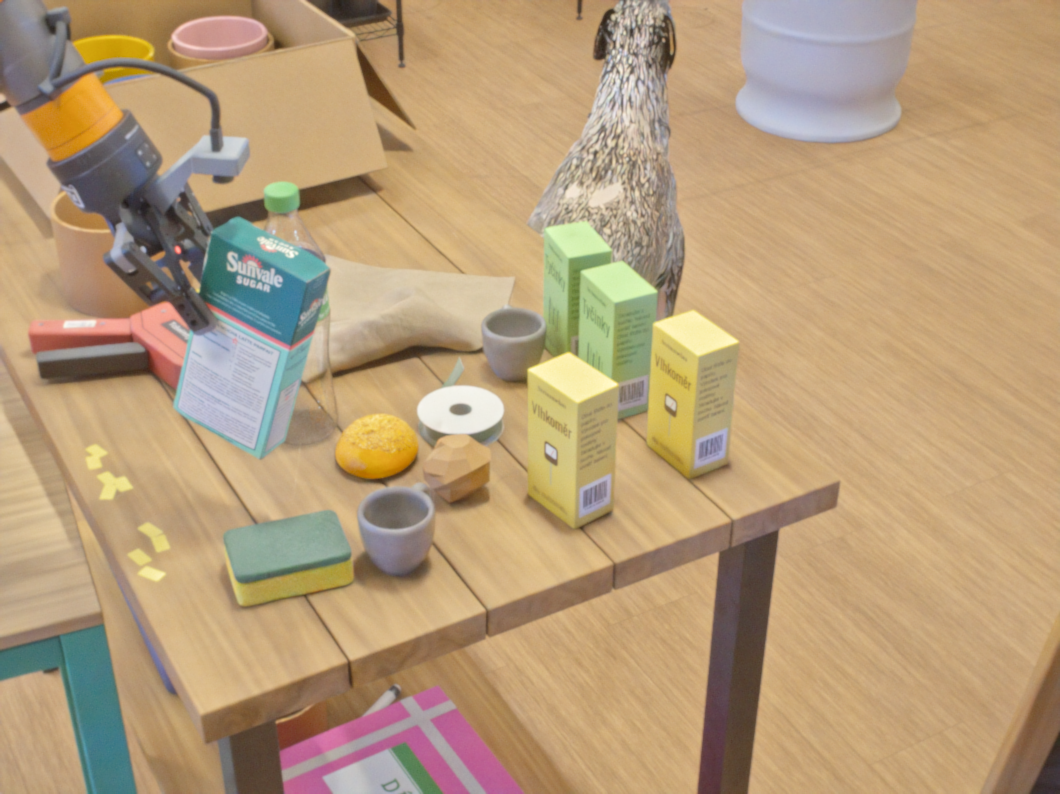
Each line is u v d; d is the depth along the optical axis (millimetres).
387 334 1518
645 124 2872
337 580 1250
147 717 2045
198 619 1222
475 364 1542
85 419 1455
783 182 3982
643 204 2754
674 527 1325
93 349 1505
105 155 1136
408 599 1244
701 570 2679
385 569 1257
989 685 2448
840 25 4006
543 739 2344
